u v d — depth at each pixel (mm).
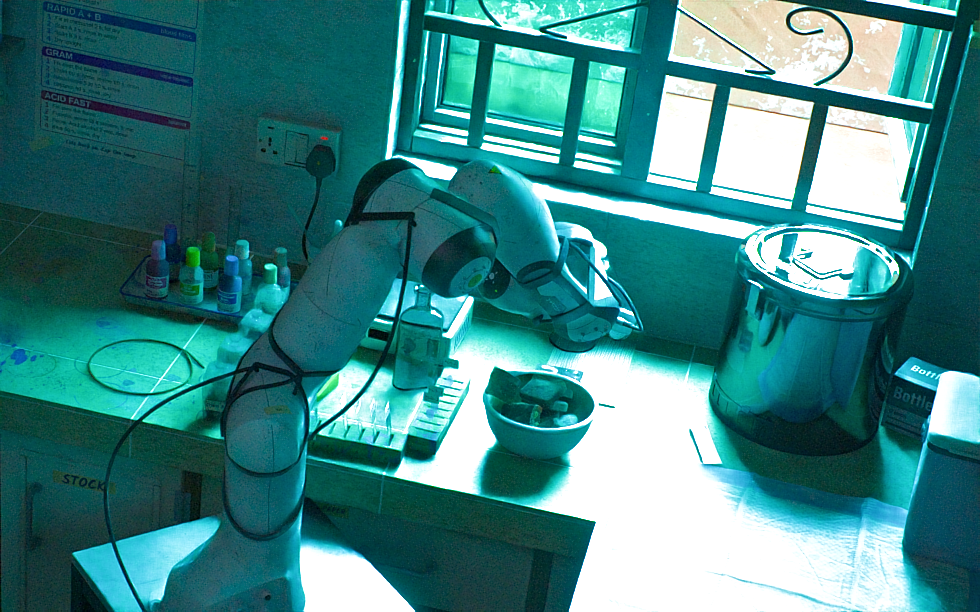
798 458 3125
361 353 3259
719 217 3367
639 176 3376
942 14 3131
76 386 3073
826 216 3334
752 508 2977
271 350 2614
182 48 3367
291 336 2543
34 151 3531
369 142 3374
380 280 2506
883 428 3235
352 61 3310
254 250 3526
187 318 3296
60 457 3135
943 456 2818
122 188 3526
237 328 3285
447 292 2526
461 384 3156
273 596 2728
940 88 3185
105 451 3049
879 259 3152
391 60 3295
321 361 2550
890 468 3129
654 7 3229
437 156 3442
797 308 3014
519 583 3054
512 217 2607
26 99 3484
